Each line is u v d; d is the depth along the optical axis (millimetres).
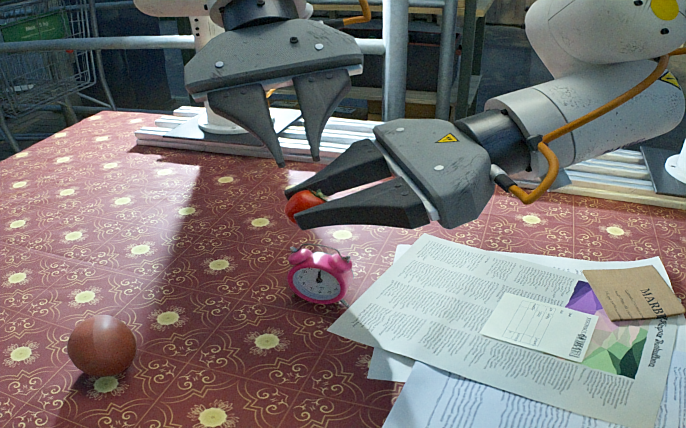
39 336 497
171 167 844
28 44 1290
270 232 666
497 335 491
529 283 562
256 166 838
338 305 541
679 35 288
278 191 762
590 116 313
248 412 420
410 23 5604
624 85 344
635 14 281
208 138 863
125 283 576
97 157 890
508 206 713
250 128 380
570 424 395
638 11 280
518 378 442
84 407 418
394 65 1061
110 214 714
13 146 1759
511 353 470
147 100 2998
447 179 326
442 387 439
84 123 1052
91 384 443
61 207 735
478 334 494
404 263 600
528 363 457
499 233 654
